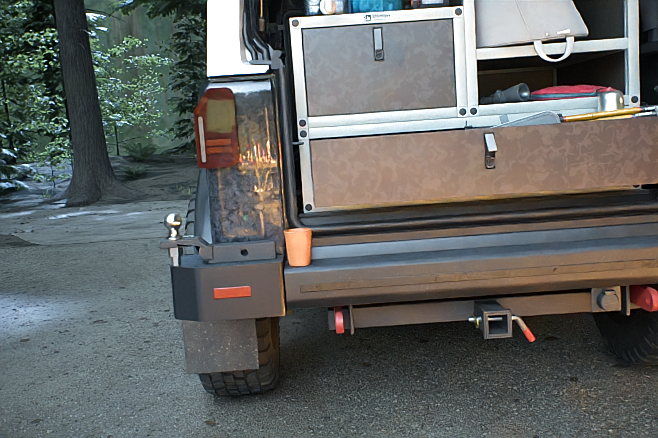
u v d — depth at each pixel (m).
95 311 4.420
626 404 2.469
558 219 2.111
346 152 1.937
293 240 1.966
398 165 1.944
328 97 2.162
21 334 3.991
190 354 2.341
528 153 1.948
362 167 1.942
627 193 2.187
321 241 2.088
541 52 2.140
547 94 2.225
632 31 2.159
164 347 3.532
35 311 4.541
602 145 1.950
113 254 6.718
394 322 2.138
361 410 2.565
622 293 2.107
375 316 2.134
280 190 2.059
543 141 1.945
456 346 3.225
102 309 4.461
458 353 3.125
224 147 2.019
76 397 2.913
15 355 3.585
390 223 2.083
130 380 3.071
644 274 1.980
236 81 2.030
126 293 4.893
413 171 1.946
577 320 3.509
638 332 2.676
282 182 2.095
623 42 2.162
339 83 2.158
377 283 1.963
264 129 2.037
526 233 2.088
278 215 2.065
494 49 2.156
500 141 1.943
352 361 3.114
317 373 2.990
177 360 3.306
